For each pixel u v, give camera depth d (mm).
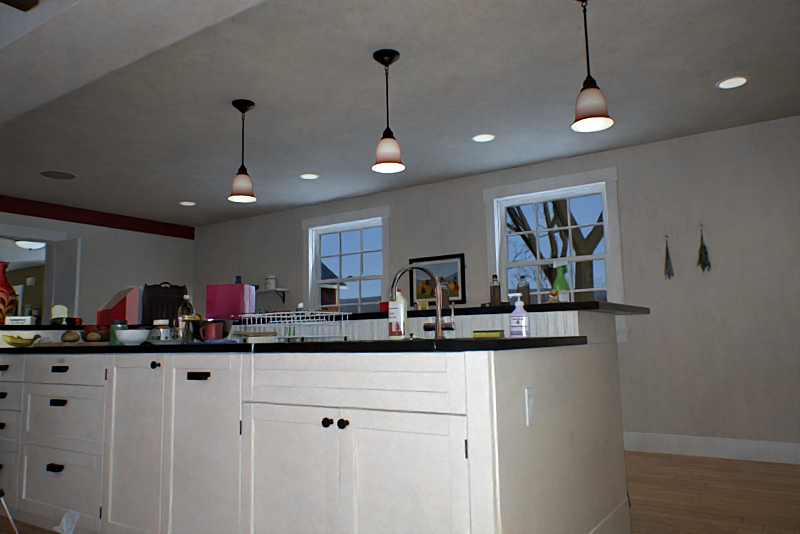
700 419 4461
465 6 2787
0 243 7928
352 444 1876
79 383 2784
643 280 4779
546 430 1941
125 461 2546
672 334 4623
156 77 3463
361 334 2875
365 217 6383
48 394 2930
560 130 4515
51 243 6430
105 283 6925
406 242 6087
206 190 6081
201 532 2240
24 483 2989
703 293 4530
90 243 6820
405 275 6055
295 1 2716
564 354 2150
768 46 3242
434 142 4732
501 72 3496
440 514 1695
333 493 1900
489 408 1633
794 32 3094
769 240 4323
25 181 5599
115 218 7084
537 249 5391
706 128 4537
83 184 5749
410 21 2910
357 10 2802
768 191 4356
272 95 3755
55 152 4774
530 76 3559
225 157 5002
